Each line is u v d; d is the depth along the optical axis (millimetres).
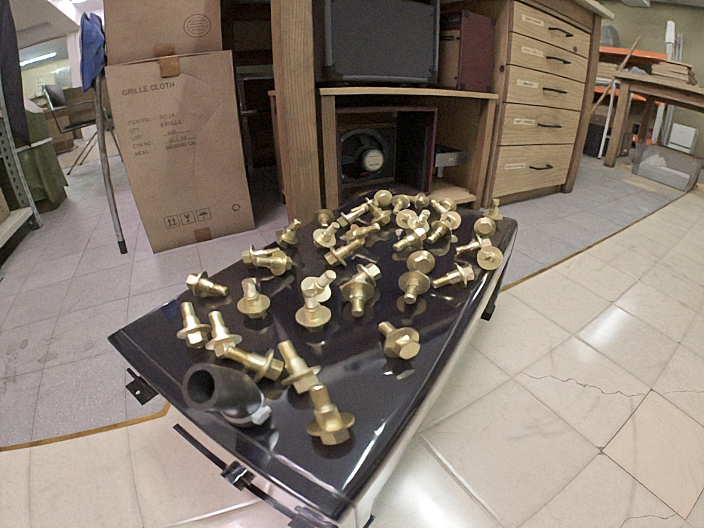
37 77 6002
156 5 585
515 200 1282
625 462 331
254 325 319
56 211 1306
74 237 1017
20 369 458
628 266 818
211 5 649
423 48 767
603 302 675
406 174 1118
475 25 762
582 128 1217
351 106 823
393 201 588
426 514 314
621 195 1448
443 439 413
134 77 634
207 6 646
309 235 499
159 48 654
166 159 786
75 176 2011
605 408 425
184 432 386
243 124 1712
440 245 469
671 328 571
